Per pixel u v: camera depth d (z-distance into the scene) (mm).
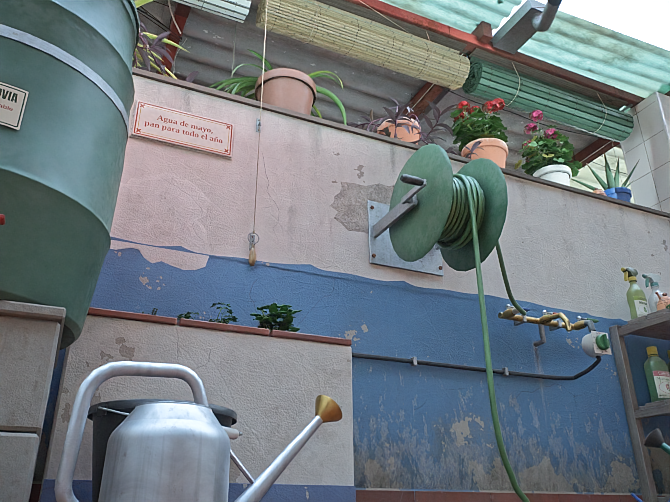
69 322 1158
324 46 2885
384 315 2161
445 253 2237
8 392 984
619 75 3722
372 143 2452
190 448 828
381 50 2927
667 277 2924
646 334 2649
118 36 1384
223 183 2090
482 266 2448
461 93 3598
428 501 1955
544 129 4250
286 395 1543
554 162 3083
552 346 2441
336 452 1541
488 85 3163
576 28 3341
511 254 2542
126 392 1386
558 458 2242
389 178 2418
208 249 1972
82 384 859
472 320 2320
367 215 2298
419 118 3859
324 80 3735
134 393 1393
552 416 2305
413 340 2172
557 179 2998
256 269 2018
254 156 2187
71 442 822
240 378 1510
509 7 3162
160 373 925
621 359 2525
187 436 833
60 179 1133
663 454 2471
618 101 3611
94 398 1353
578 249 2731
